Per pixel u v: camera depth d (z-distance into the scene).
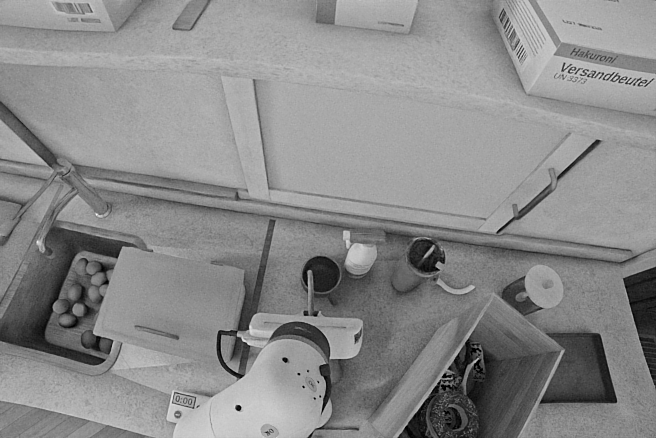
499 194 0.742
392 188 0.782
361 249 0.766
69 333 0.923
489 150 0.621
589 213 0.785
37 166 0.948
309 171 0.767
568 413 0.751
